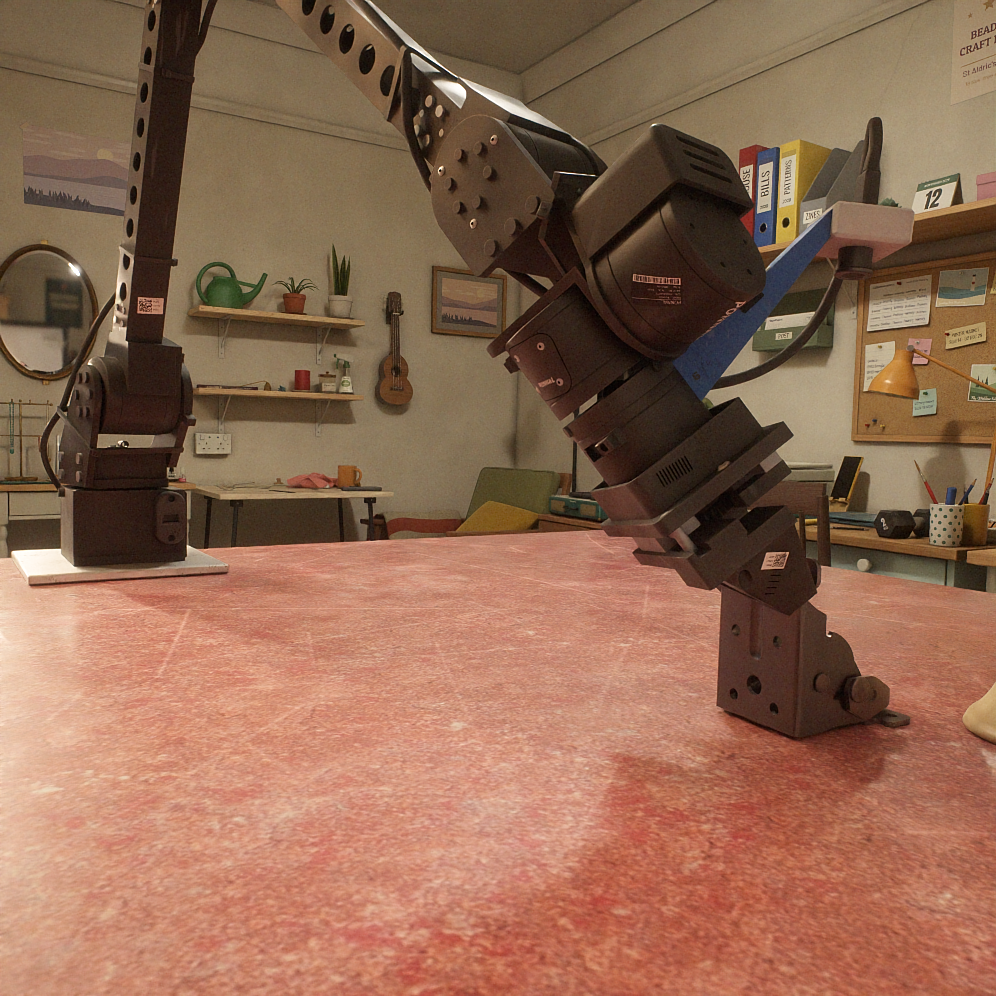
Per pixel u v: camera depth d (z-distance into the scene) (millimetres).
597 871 275
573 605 704
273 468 4006
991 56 2518
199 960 224
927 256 2692
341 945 232
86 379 767
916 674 519
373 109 4130
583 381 387
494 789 336
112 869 268
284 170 3936
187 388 804
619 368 384
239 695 446
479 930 240
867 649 579
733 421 374
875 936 242
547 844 292
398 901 254
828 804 330
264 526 4003
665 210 343
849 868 281
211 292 3686
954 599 775
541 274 431
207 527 3785
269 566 864
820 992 217
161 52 709
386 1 3700
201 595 707
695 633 614
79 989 211
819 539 2061
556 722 416
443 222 432
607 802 327
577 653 549
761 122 3232
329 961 225
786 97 3134
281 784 336
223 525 3908
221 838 290
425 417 4383
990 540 2148
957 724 428
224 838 290
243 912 246
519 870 274
